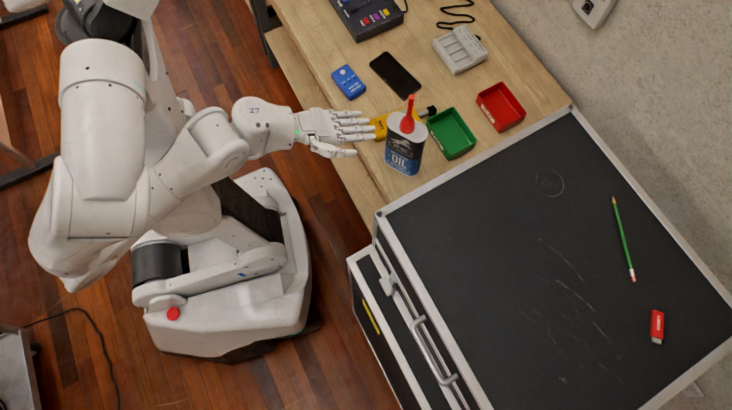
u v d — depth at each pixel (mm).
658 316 824
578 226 905
